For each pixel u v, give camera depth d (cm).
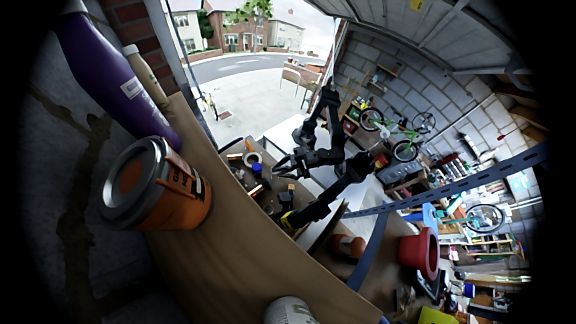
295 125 87.4
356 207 58.4
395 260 16.1
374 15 42.6
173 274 6.0
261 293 7.0
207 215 10.0
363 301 6.5
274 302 6.5
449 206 55.1
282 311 5.2
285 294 7.2
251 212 11.3
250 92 288.4
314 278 8.3
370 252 19.0
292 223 32.6
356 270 17.9
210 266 7.6
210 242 8.9
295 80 366.7
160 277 5.4
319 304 6.7
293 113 251.0
